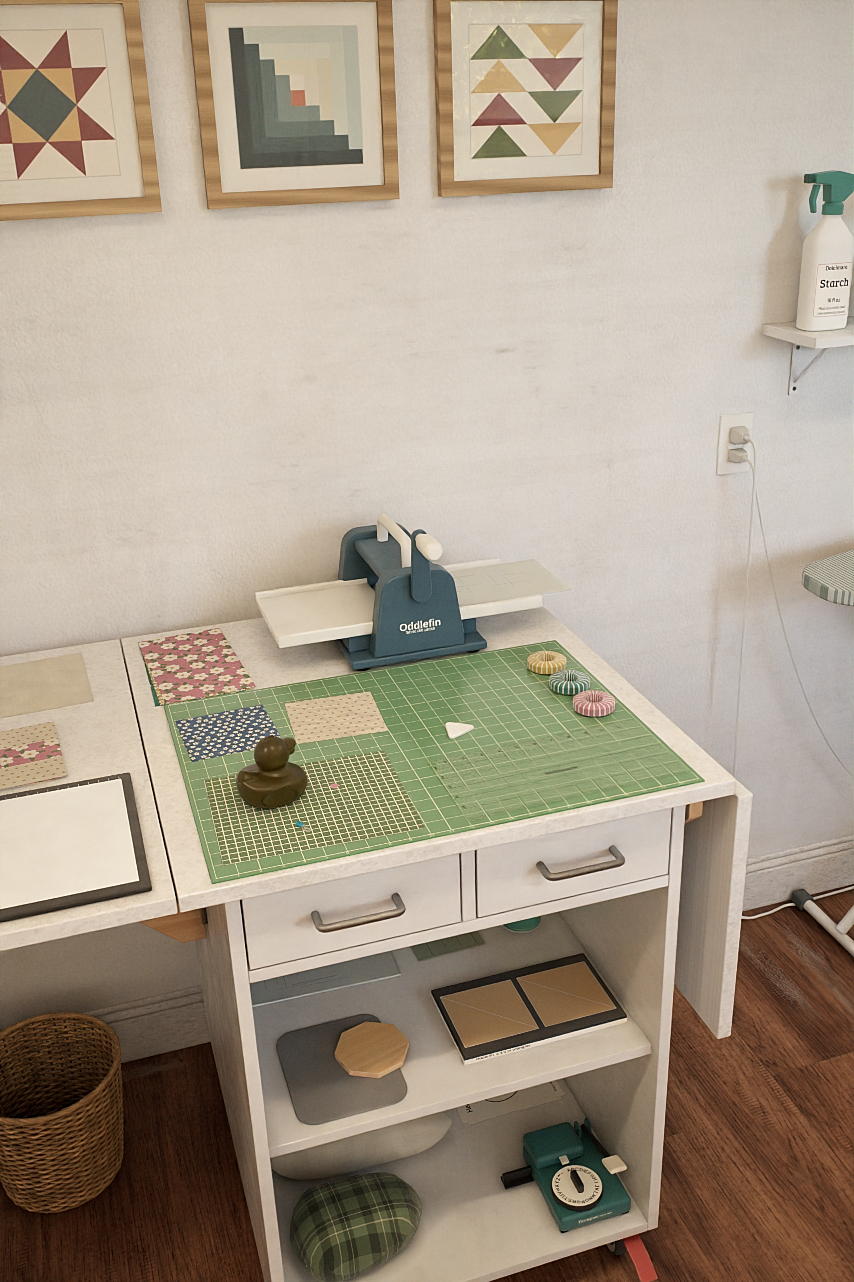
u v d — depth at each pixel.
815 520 2.395
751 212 2.100
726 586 2.387
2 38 1.637
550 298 2.044
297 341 1.936
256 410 1.957
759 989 2.485
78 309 1.813
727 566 2.370
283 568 2.076
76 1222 2.005
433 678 1.797
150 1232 1.983
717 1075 2.268
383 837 1.407
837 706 2.601
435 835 1.408
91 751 1.626
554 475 2.173
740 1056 2.312
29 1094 2.152
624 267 2.065
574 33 1.876
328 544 2.086
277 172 1.816
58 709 1.745
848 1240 1.929
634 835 1.529
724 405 2.230
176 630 2.001
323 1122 1.596
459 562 2.179
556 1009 1.768
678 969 1.767
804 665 2.528
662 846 1.551
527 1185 1.904
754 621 2.442
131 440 1.912
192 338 1.882
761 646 2.473
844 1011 2.417
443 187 1.894
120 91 1.708
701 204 2.065
